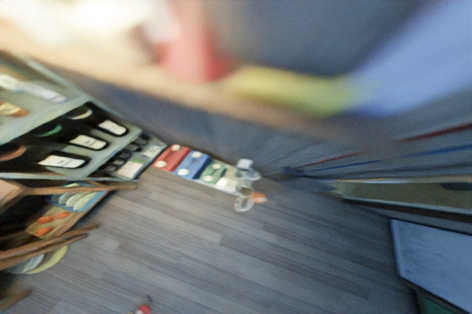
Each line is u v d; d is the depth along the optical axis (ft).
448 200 4.846
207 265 3.189
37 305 2.608
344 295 3.151
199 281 3.026
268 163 2.628
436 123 0.679
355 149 0.463
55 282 2.794
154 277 2.986
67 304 2.652
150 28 0.481
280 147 1.646
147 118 2.319
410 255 3.378
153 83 0.501
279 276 3.216
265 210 4.005
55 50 0.553
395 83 0.409
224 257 3.304
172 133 2.808
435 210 2.516
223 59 0.534
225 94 0.510
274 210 4.032
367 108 0.523
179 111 1.582
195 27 0.403
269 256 3.408
